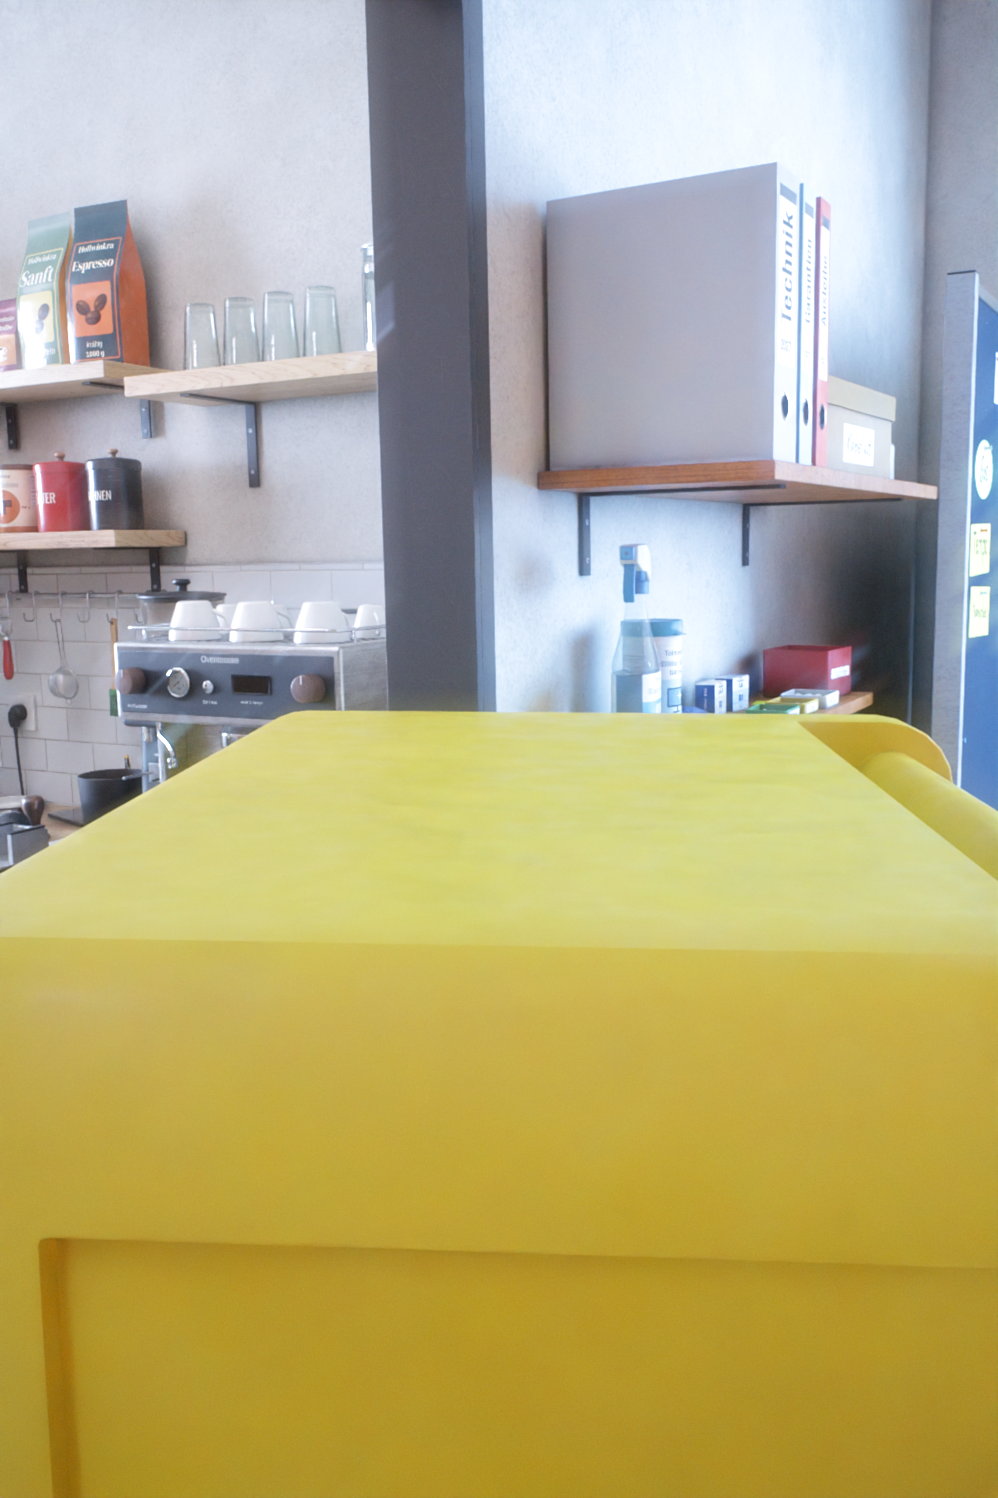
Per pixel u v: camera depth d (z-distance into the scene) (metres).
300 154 2.446
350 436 2.483
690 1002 0.531
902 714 3.521
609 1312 0.570
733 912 0.590
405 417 1.481
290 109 2.442
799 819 0.793
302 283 2.486
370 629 2.021
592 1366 0.575
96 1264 0.582
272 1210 0.555
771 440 1.473
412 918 0.580
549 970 0.537
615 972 0.536
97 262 2.574
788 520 2.521
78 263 2.600
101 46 2.636
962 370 2.267
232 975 0.543
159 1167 0.555
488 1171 0.546
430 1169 0.548
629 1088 0.537
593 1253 0.550
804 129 2.463
